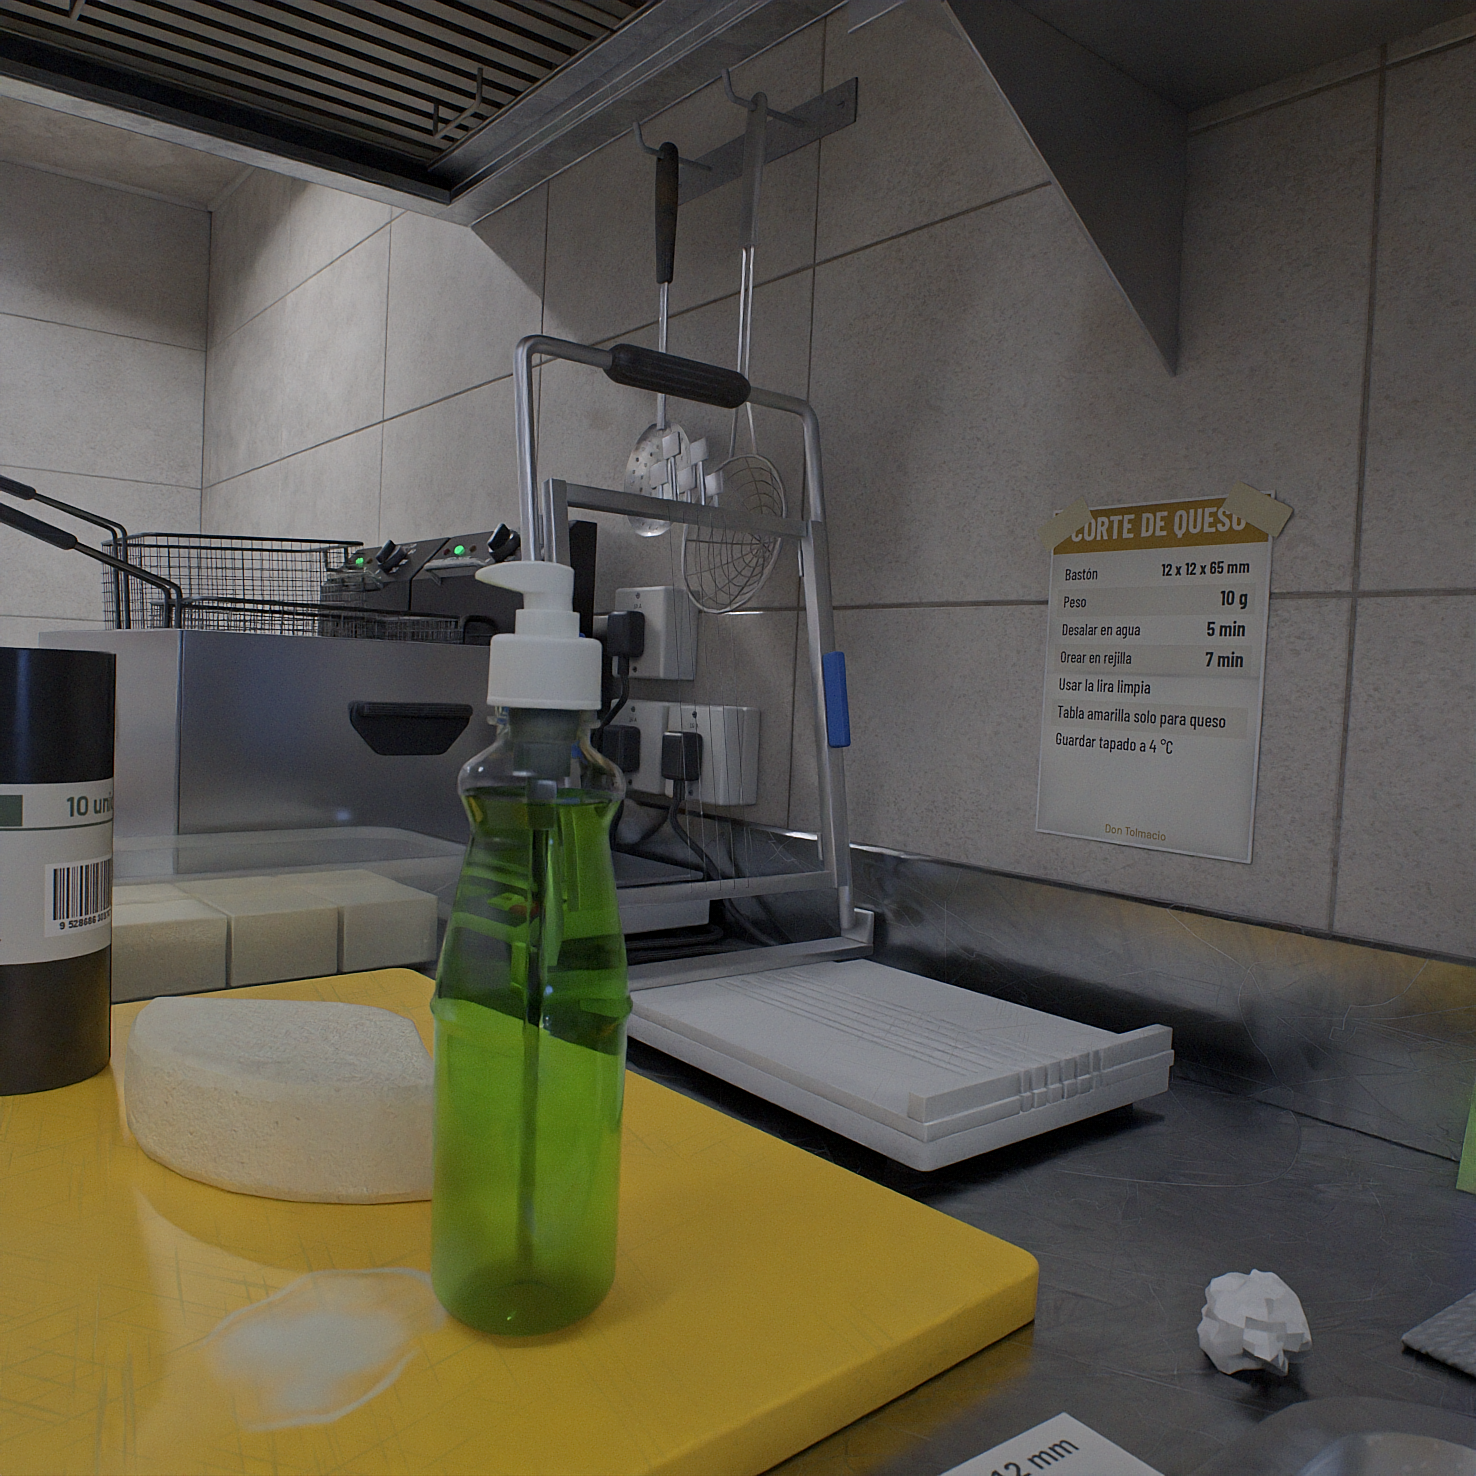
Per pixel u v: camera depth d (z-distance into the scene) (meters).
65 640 1.202
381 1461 0.292
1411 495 0.609
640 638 1.078
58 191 2.211
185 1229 0.406
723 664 1.060
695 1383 0.332
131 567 0.990
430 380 1.547
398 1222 0.421
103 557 0.979
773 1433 0.325
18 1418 0.298
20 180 2.170
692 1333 0.358
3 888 0.512
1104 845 0.753
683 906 1.003
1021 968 0.777
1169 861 0.717
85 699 0.531
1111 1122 0.609
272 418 2.059
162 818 0.929
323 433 1.858
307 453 1.916
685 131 1.108
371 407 1.704
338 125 1.272
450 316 1.502
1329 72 0.639
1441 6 0.577
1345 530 0.635
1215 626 0.692
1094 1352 0.392
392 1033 0.496
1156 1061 0.628
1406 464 0.610
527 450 0.738
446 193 1.387
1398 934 0.613
